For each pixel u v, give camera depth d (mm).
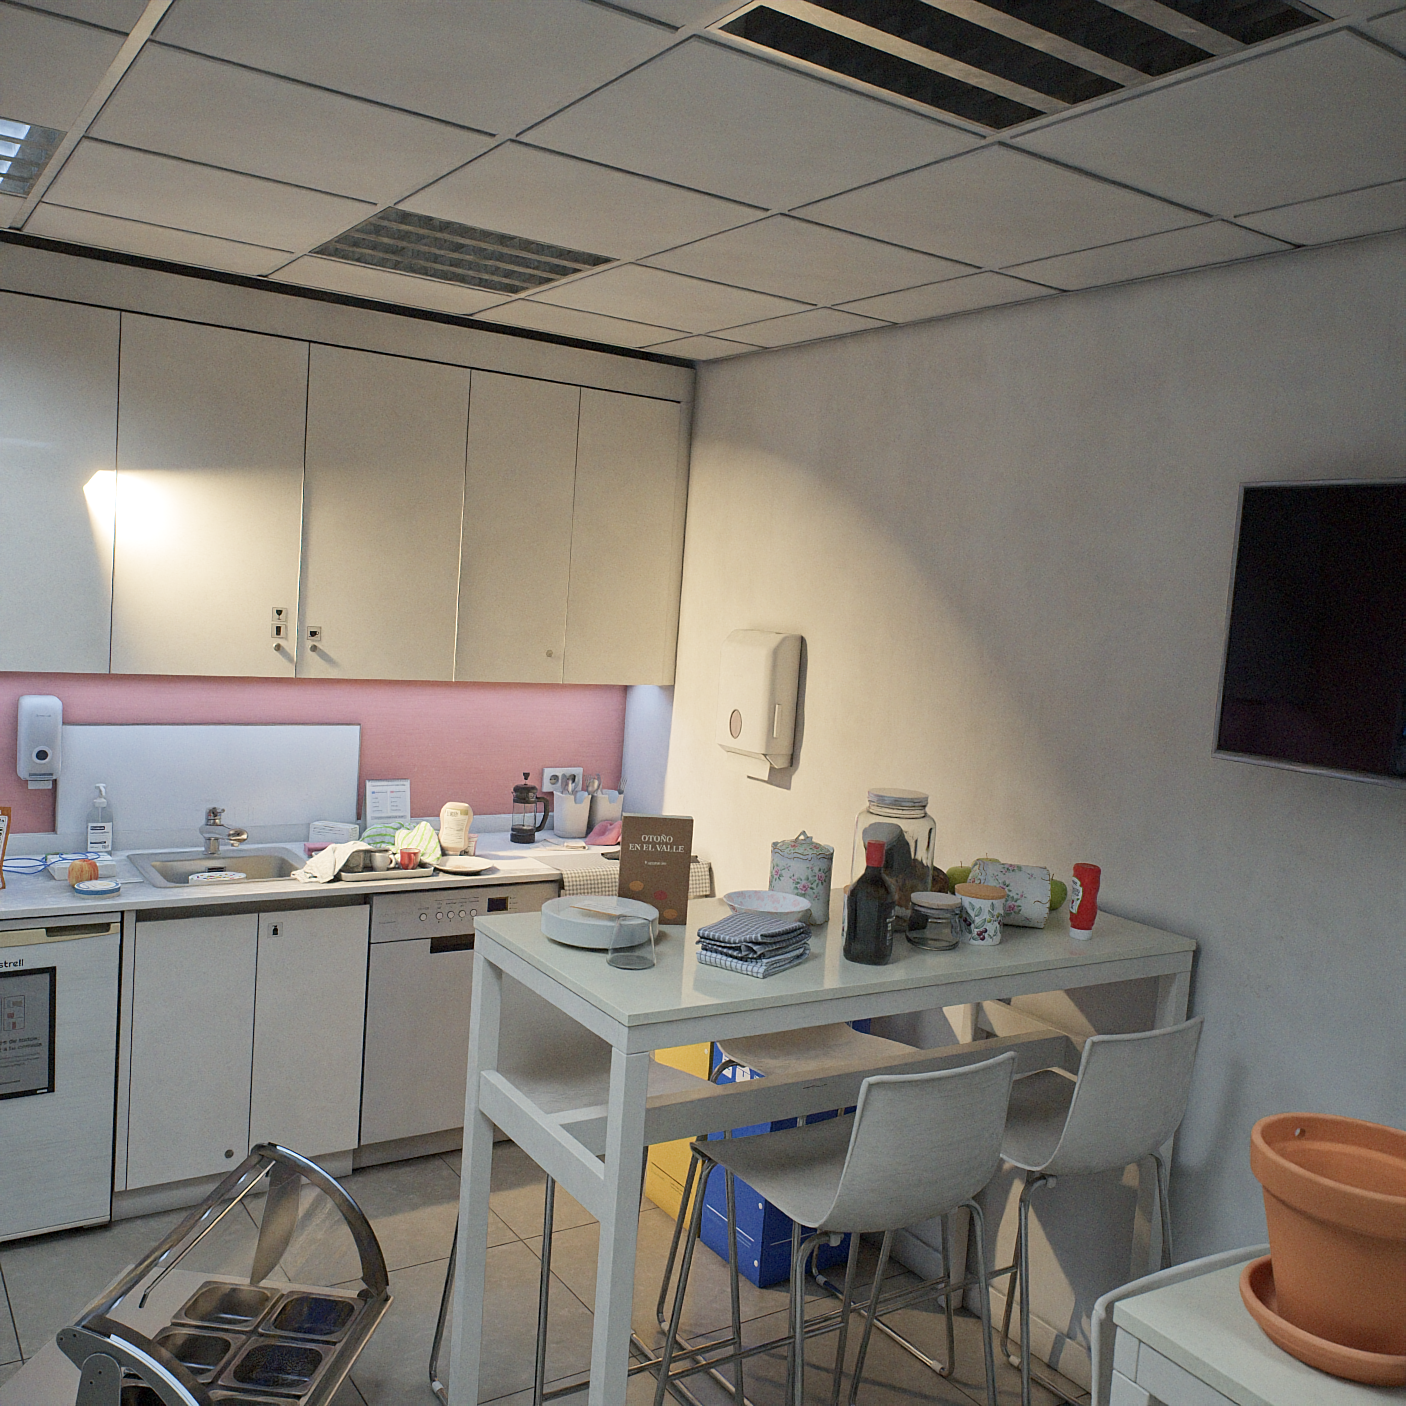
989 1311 2455
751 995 2200
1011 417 3295
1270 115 1968
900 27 1797
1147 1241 2844
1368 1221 1159
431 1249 3477
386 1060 3840
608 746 4836
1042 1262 3183
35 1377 2507
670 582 4529
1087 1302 3070
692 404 4498
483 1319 3169
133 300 3508
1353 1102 2545
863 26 1777
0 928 3230
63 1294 3152
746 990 2226
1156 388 2938
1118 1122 2518
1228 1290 1338
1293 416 2664
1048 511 3192
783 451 4077
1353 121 1970
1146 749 2949
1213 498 2814
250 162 2568
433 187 2641
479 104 2157
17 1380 2495
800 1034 3252
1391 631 2385
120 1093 3441
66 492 3462
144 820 3956
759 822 4160
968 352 3422
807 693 3964
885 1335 3224
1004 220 2589
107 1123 3420
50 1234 3421
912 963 2466
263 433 3721
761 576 4165
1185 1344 1232
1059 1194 3142
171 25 1926
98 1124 3408
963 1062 2876
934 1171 2254
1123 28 1735
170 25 1926
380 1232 3547
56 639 3487
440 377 3988
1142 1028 2950
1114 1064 2484
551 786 4704
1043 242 2725
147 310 3529
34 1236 3406
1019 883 2767
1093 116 2019
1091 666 3079
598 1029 2145
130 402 3523
